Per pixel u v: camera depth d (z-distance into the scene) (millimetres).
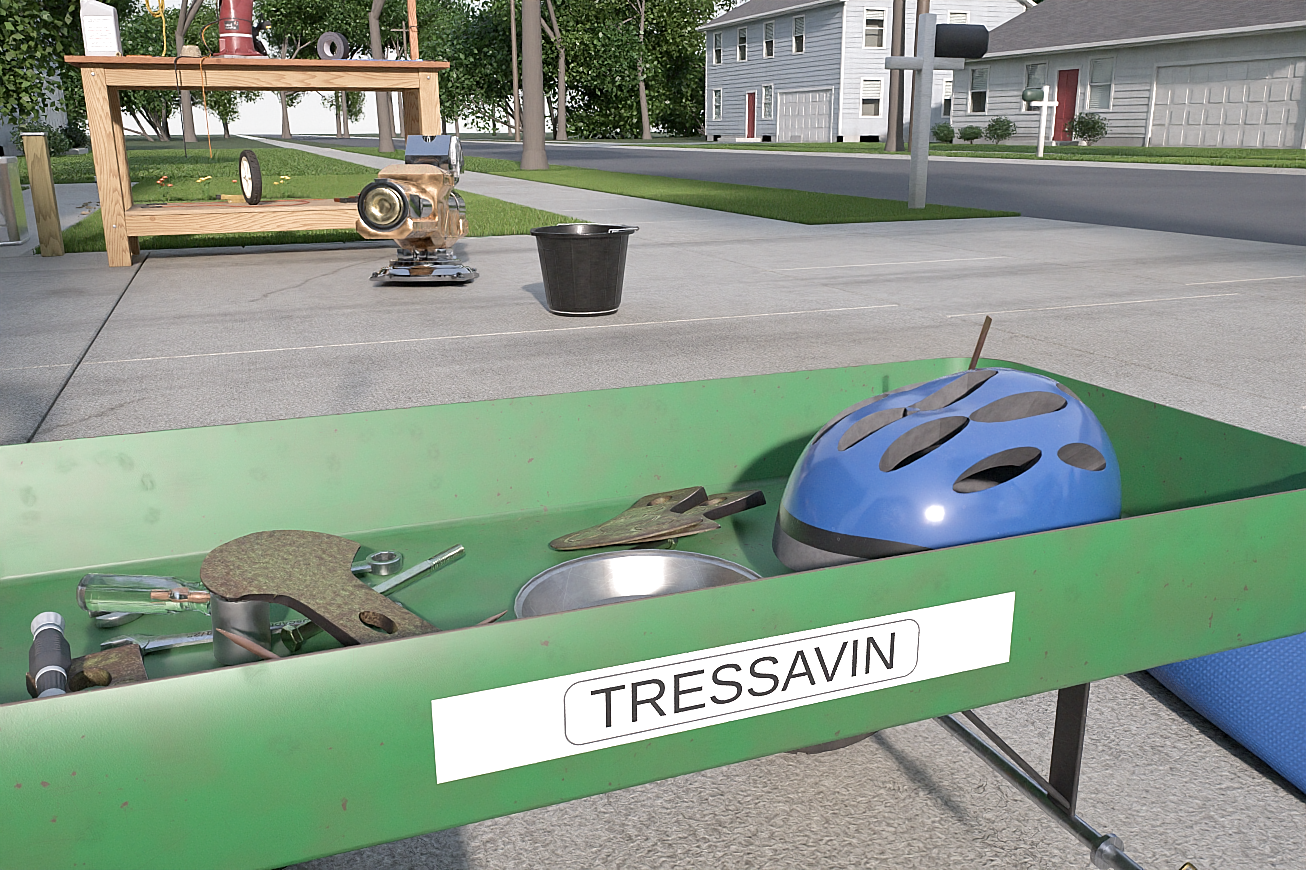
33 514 734
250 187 5070
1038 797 734
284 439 783
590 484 877
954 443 651
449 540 812
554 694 473
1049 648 579
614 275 3393
